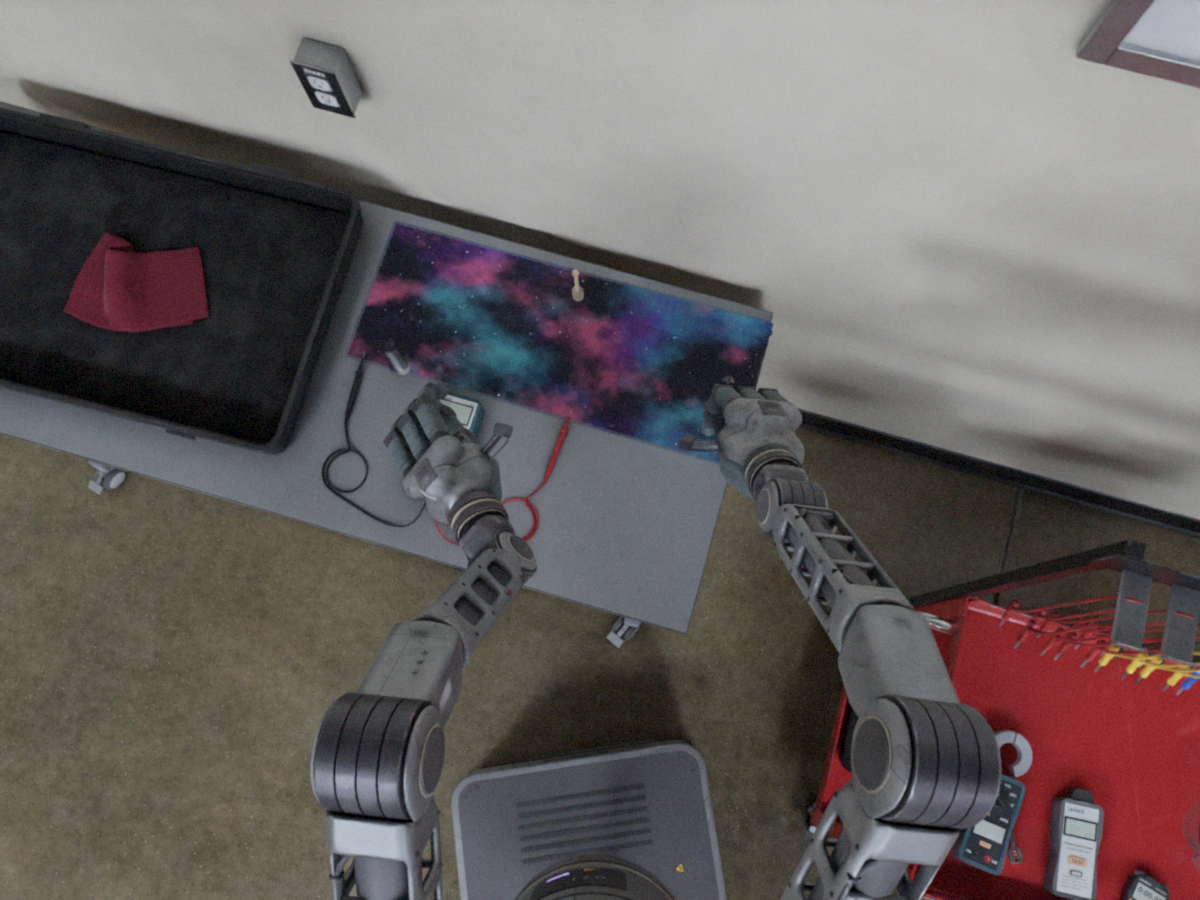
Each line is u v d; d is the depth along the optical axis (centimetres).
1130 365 166.4
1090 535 241.9
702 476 168.2
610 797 200.4
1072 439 206.6
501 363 172.5
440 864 101.1
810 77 117.9
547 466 168.4
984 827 147.5
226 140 183.9
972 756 85.7
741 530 241.7
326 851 224.1
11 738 229.4
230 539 240.4
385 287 175.7
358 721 91.2
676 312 174.9
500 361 172.5
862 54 111.4
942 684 93.0
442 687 100.1
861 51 111.0
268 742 229.5
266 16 139.3
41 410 170.2
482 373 172.1
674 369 172.5
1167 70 98.9
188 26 148.1
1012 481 243.6
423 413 145.8
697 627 236.2
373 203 192.5
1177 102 104.7
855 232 150.0
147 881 222.5
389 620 236.2
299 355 171.0
